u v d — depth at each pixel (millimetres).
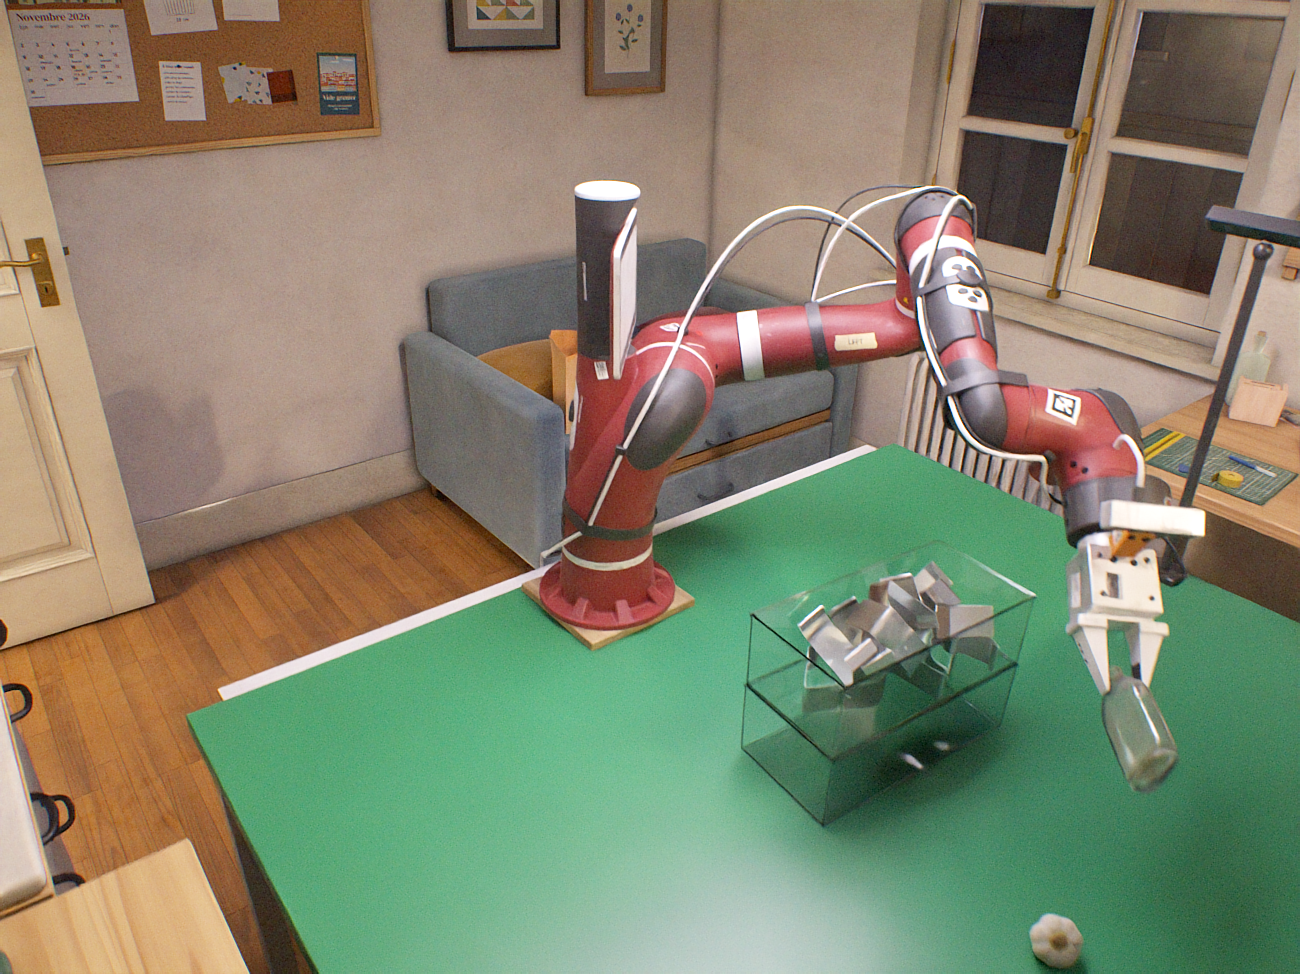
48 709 2323
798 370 1441
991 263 3013
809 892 994
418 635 1376
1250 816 1092
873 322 1407
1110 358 2643
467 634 1382
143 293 2599
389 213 2959
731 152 3598
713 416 2984
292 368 2955
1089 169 2669
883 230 3143
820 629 1139
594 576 1374
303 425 3051
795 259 3494
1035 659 1356
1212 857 1038
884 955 927
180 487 2874
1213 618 1454
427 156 2964
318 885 985
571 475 1346
